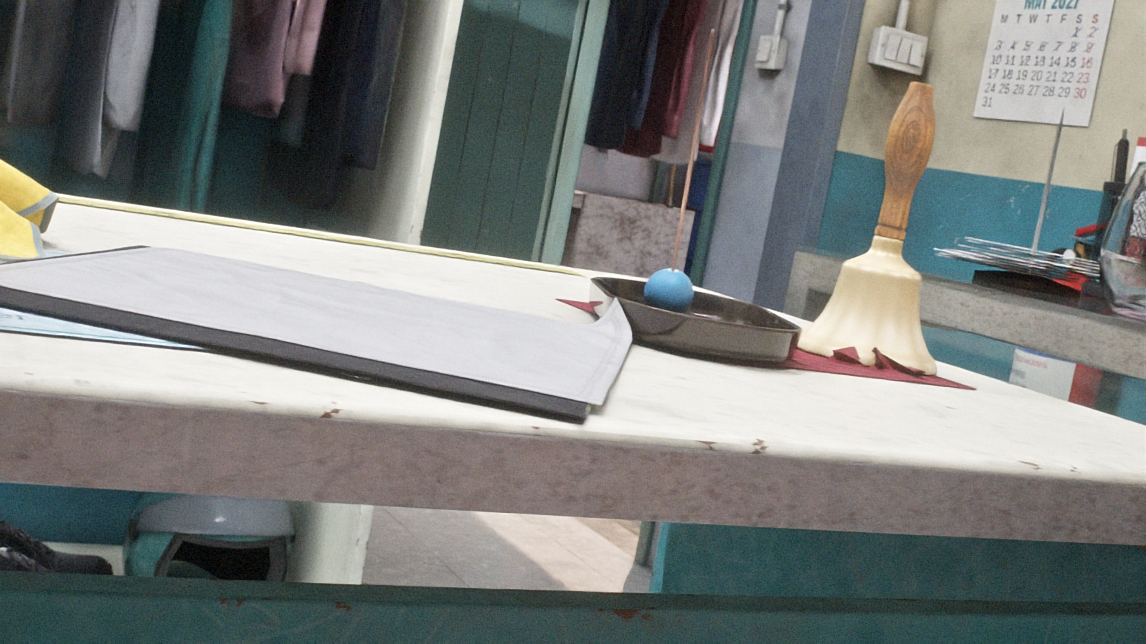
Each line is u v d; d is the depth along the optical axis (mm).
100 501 2346
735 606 567
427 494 430
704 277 3571
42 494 2302
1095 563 775
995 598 838
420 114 1987
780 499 488
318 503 2183
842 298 799
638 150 4785
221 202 2348
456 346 553
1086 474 555
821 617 582
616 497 459
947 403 688
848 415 586
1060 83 2576
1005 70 2706
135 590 460
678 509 470
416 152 1983
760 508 485
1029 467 542
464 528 3699
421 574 3244
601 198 7932
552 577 3409
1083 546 784
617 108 4642
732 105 3523
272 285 626
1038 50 2635
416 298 671
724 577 1087
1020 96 2663
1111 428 708
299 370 459
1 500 2275
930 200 2861
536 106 4363
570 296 879
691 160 760
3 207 600
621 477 459
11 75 1724
